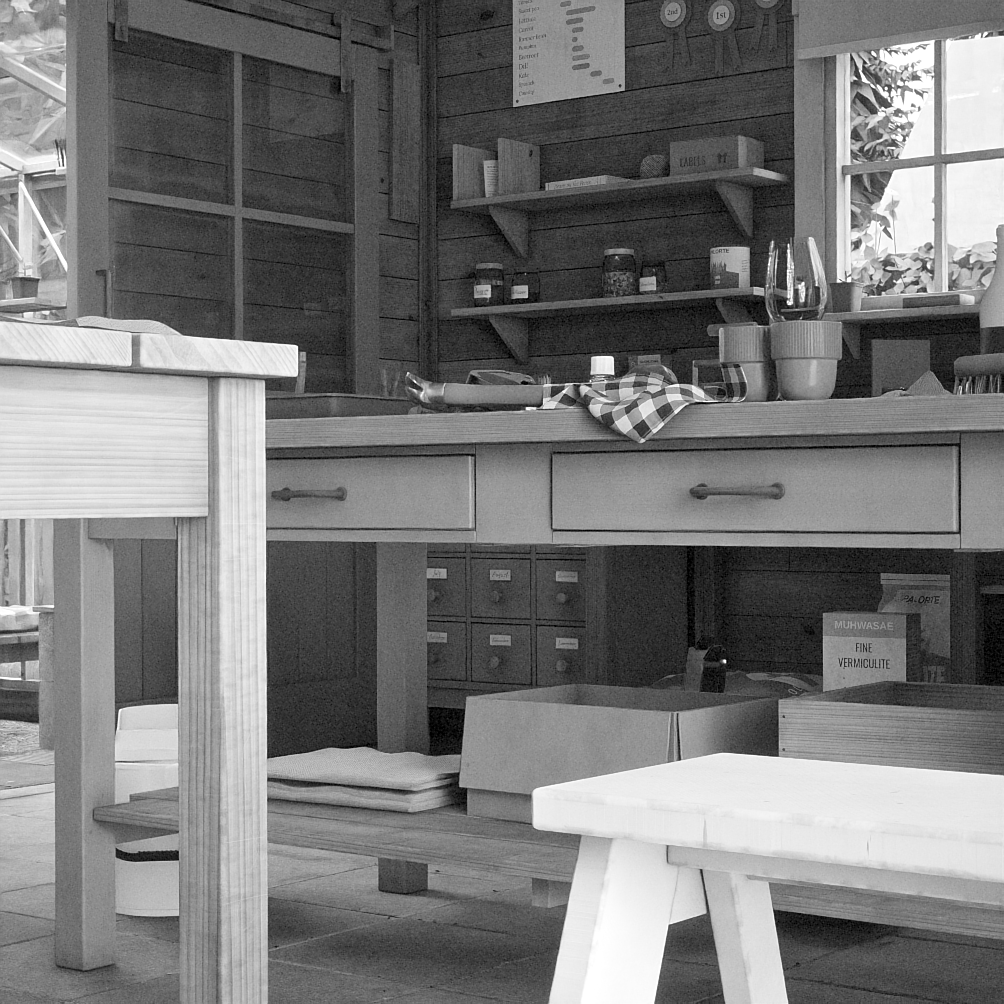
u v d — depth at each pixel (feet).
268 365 4.630
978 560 14.607
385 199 19.469
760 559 17.759
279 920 11.264
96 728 10.100
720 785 3.169
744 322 17.660
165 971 10.060
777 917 11.044
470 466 8.620
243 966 4.699
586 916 3.133
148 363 4.343
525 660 17.627
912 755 8.212
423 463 8.766
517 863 8.518
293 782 10.419
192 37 17.235
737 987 3.370
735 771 3.331
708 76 18.048
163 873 11.346
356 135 18.866
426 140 19.916
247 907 4.710
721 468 7.885
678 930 10.952
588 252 18.821
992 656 16.490
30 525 21.544
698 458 7.947
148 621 16.873
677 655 18.018
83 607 10.037
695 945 10.585
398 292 19.618
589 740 9.264
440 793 10.048
